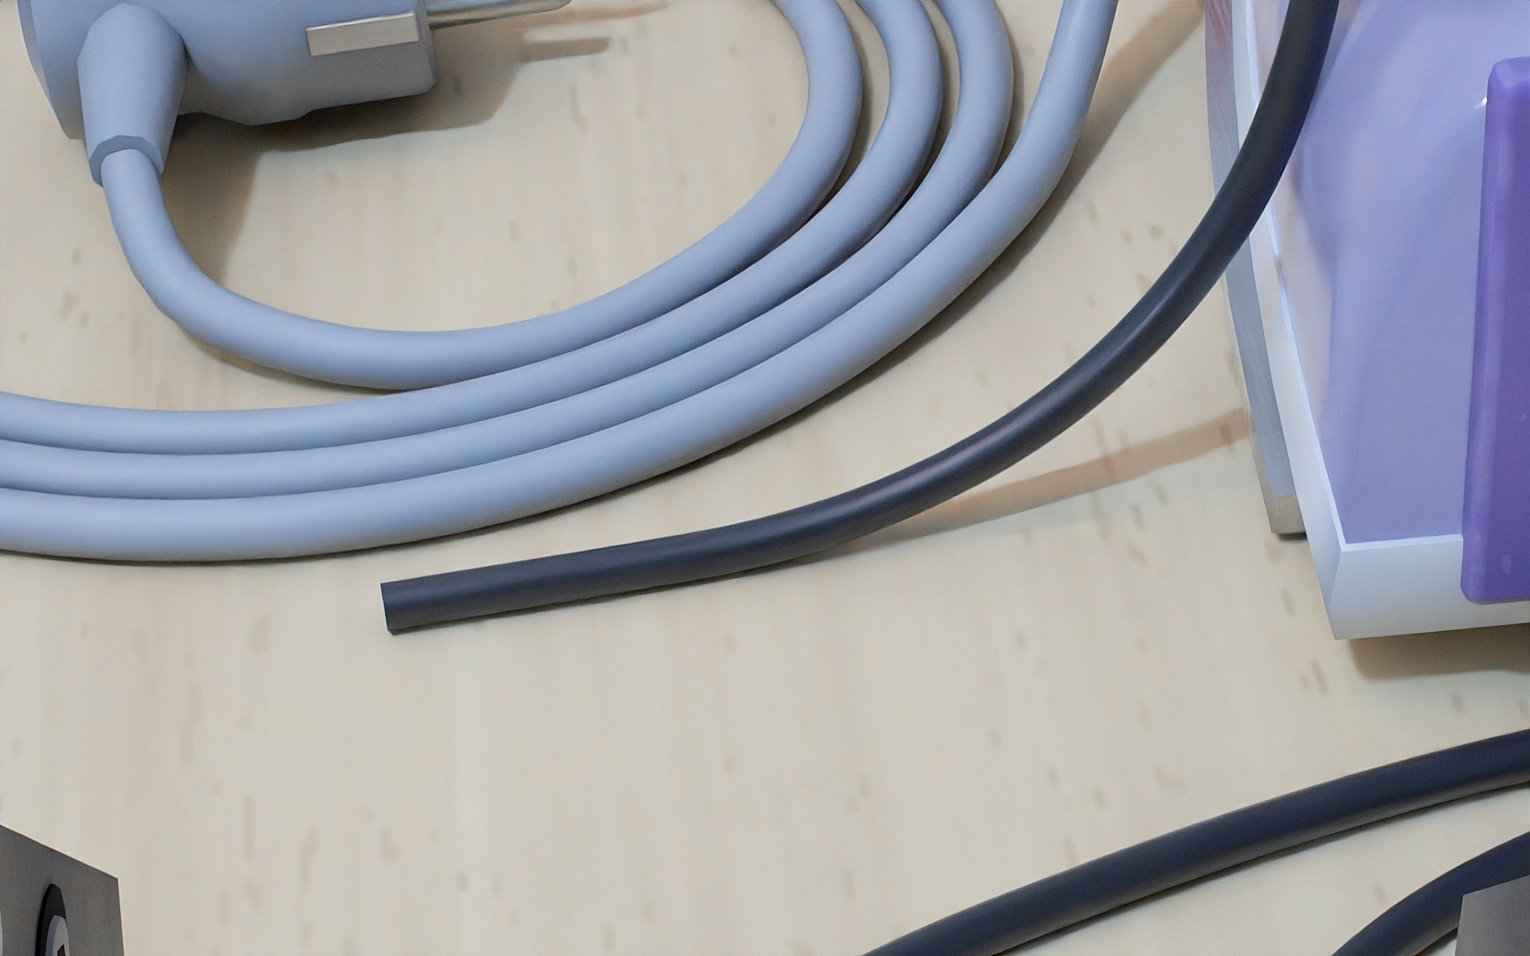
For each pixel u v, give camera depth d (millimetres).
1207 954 363
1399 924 357
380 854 380
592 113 485
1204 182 465
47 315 457
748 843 379
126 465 422
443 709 397
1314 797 371
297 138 484
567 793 386
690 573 408
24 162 484
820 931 368
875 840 378
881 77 487
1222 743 386
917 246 448
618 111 485
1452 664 393
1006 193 452
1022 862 374
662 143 478
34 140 488
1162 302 402
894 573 410
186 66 467
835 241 449
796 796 383
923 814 380
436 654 404
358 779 389
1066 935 366
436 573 414
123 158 446
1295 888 369
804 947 367
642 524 419
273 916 374
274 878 378
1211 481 419
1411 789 373
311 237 466
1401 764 374
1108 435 427
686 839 379
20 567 419
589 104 486
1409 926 357
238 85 468
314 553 416
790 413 430
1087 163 469
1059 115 463
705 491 423
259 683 402
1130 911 368
